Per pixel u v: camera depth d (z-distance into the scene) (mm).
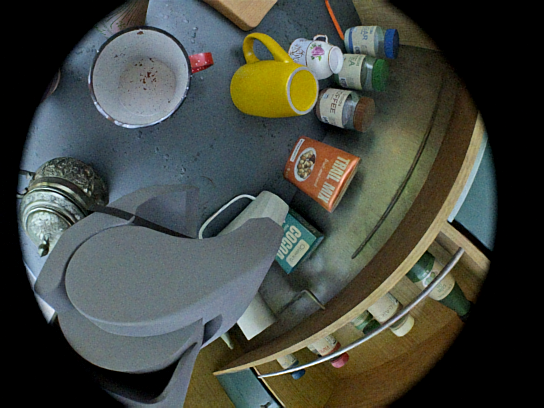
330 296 340
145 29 51
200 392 333
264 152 295
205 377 405
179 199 101
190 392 317
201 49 128
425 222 103
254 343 538
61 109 67
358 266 299
